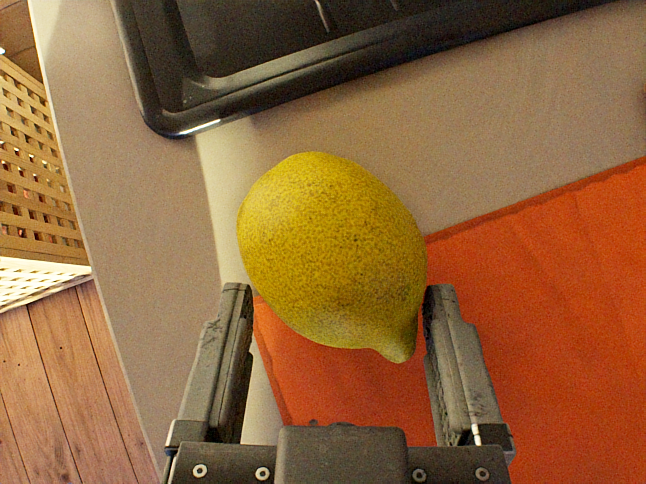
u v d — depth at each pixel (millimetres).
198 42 253
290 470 102
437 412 172
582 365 232
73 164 248
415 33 246
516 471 226
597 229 239
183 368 235
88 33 257
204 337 173
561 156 245
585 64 251
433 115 248
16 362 1124
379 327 179
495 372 232
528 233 240
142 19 250
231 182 246
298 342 235
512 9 246
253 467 124
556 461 226
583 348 232
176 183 246
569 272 237
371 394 232
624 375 230
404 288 177
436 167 245
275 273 178
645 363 231
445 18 248
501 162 245
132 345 237
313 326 180
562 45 252
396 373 233
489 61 251
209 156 247
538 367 232
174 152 248
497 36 253
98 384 1116
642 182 242
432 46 245
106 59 255
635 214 240
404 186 244
